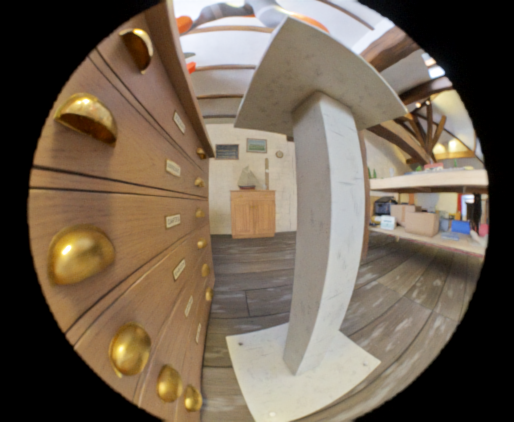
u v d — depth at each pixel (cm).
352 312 50.5
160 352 10.9
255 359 31.9
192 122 36.8
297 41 8.4
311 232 24.6
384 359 14.6
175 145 28.3
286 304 68.0
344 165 20.4
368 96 15.8
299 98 22.0
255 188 263.4
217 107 189.3
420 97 56.5
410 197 401.1
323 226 21.6
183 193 38.5
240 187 240.6
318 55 10.3
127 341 5.6
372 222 293.5
